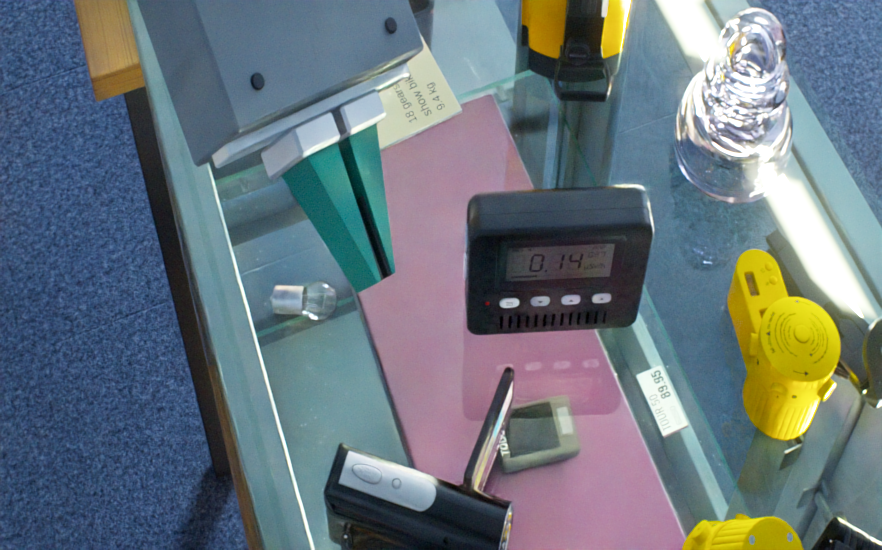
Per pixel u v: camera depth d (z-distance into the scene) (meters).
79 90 2.260
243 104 0.498
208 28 0.495
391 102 0.917
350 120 0.538
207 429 1.760
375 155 0.548
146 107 1.315
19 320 2.005
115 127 2.215
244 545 1.809
